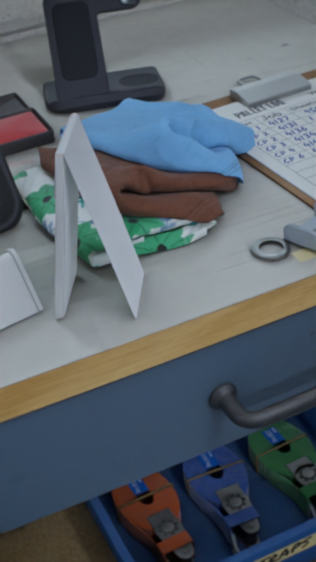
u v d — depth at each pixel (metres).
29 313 0.730
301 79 1.030
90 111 1.037
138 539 1.324
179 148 0.832
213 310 0.719
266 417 0.749
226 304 0.723
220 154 0.850
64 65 1.039
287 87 1.018
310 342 0.796
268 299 0.738
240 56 1.135
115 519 1.369
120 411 0.739
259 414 0.749
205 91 1.055
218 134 0.878
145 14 1.294
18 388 0.673
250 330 0.755
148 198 0.791
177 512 1.324
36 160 0.950
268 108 0.995
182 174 0.823
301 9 1.459
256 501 1.374
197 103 1.030
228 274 0.756
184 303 0.729
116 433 0.751
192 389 0.762
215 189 0.843
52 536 1.366
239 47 1.161
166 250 0.792
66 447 0.734
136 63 1.143
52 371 0.679
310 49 1.139
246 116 0.983
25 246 0.817
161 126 0.828
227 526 1.292
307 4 1.459
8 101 1.074
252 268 0.760
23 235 0.832
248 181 0.877
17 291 0.729
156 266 0.774
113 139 0.873
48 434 0.718
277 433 1.437
